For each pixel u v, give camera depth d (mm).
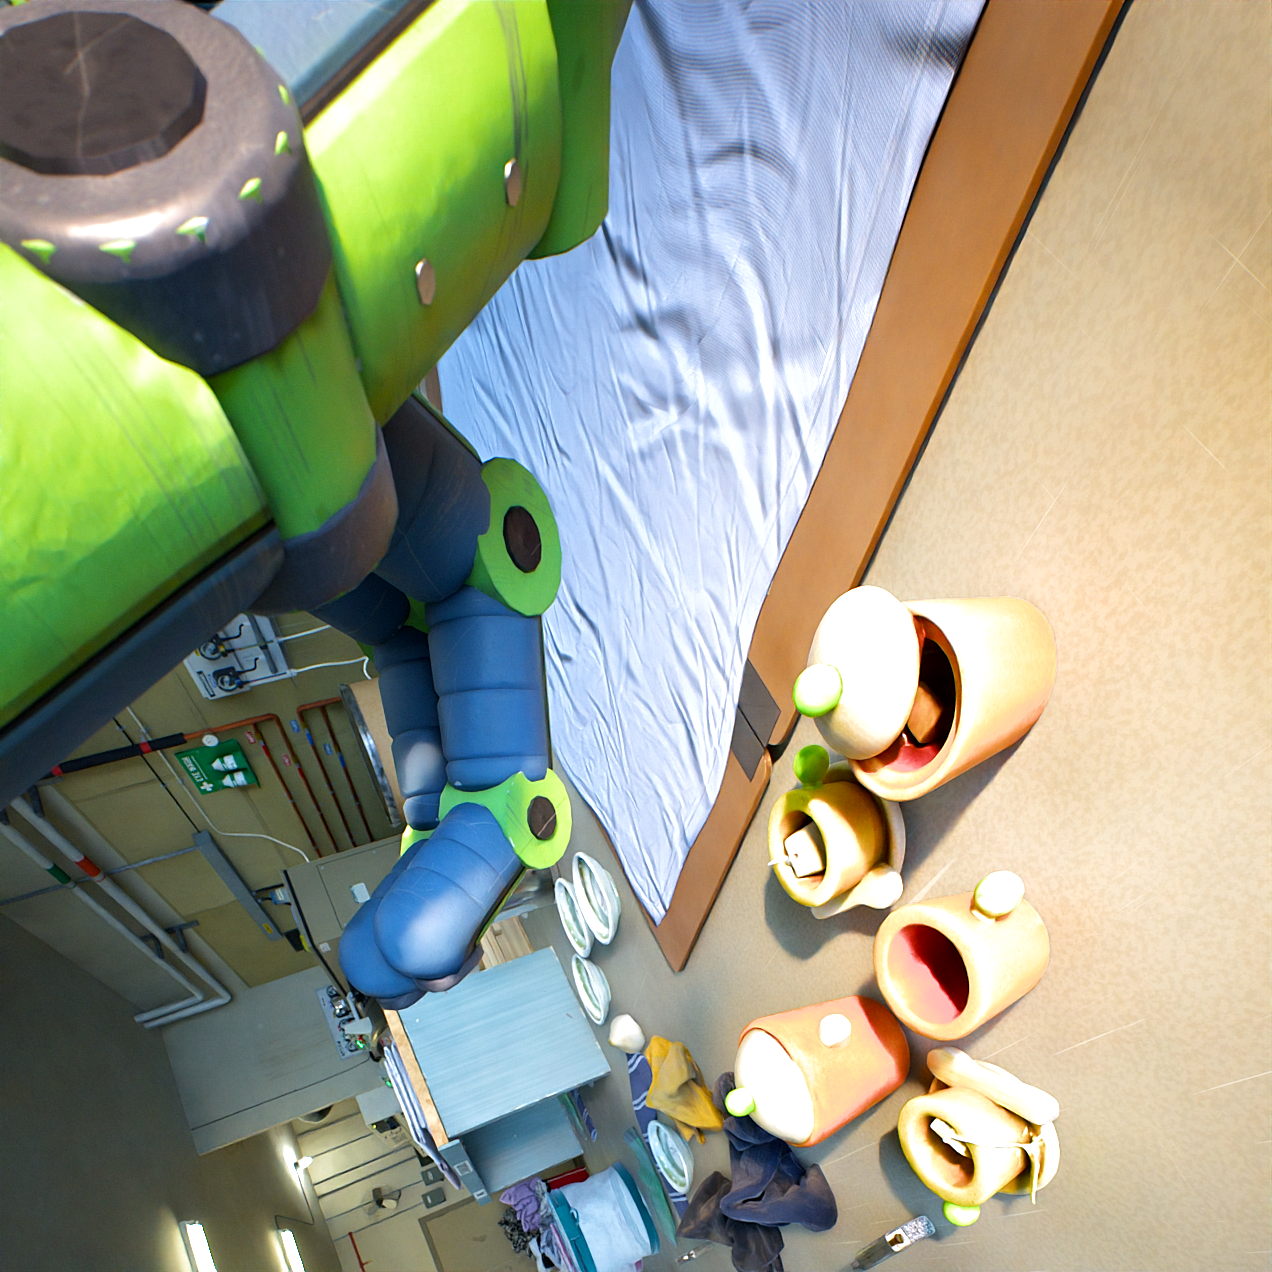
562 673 556
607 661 470
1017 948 236
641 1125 935
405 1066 952
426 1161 8897
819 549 263
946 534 223
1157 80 143
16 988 3998
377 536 53
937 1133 290
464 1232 8677
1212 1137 218
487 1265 8585
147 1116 4965
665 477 333
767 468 270
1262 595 159
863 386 221
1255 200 137
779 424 256
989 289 180
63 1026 4336
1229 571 162
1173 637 177
